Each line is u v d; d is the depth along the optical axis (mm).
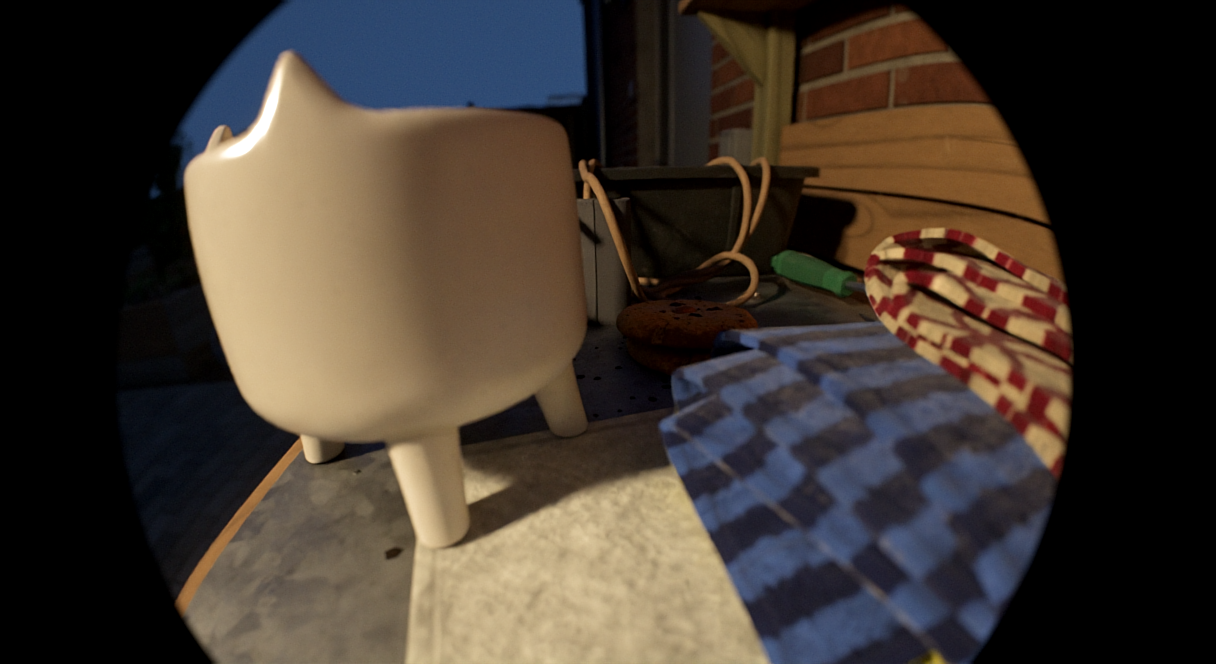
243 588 131
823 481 101
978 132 324
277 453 1687
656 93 1982
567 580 135
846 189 595
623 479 179
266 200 96
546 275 139
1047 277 116
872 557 86
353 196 99
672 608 124
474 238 116
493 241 120
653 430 212
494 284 124
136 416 1988
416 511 142
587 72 4283
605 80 2809
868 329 157
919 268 162
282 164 93
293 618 122
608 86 2888
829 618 91
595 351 316
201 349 2493
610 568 139
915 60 420
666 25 1790
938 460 89
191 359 2398
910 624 76
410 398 121
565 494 172
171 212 4527
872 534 88
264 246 100
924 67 405
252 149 92
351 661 111
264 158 92
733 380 140
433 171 105
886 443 100
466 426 227
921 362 126
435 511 142
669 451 145
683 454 143
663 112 1974
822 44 594
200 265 114
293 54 87
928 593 77
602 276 349
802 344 144
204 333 2526
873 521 87
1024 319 107
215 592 128
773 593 102
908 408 104
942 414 101
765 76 667
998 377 102
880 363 127
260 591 131
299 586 134
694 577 134
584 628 119
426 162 104
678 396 164
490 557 144
